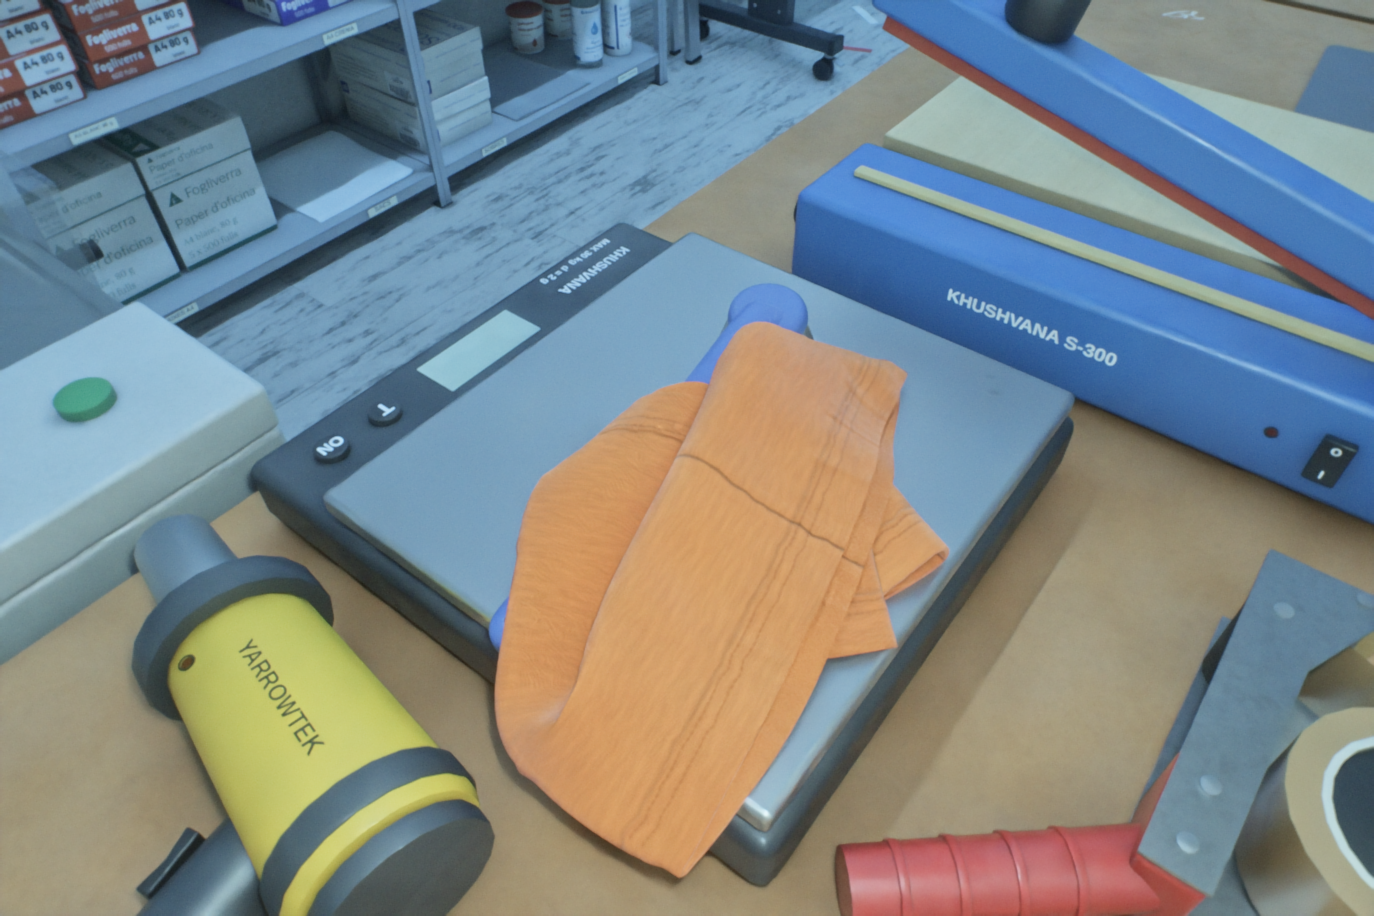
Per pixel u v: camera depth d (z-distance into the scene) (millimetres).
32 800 407
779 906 376
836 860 368
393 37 2320
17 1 1592
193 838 361
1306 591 415
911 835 396
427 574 417
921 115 679
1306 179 467
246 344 2041
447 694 443
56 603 491
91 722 433
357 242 2315
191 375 541
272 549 503
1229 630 426
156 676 384
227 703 360
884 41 3146
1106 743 425
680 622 369
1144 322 519
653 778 349
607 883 383
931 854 350
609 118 2767
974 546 447
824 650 375
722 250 590
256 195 2097
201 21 1994
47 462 493
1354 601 411
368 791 326
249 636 378
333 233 2195
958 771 416
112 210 1867
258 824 333
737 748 350
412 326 2084
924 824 399
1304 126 667
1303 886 344
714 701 359
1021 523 515
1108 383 552
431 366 538
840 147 808
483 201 2447
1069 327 547
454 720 433
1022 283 550
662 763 350
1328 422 485
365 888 315
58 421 515
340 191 2286
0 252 664
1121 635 465
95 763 419
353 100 2492
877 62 3032
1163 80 718
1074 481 537
